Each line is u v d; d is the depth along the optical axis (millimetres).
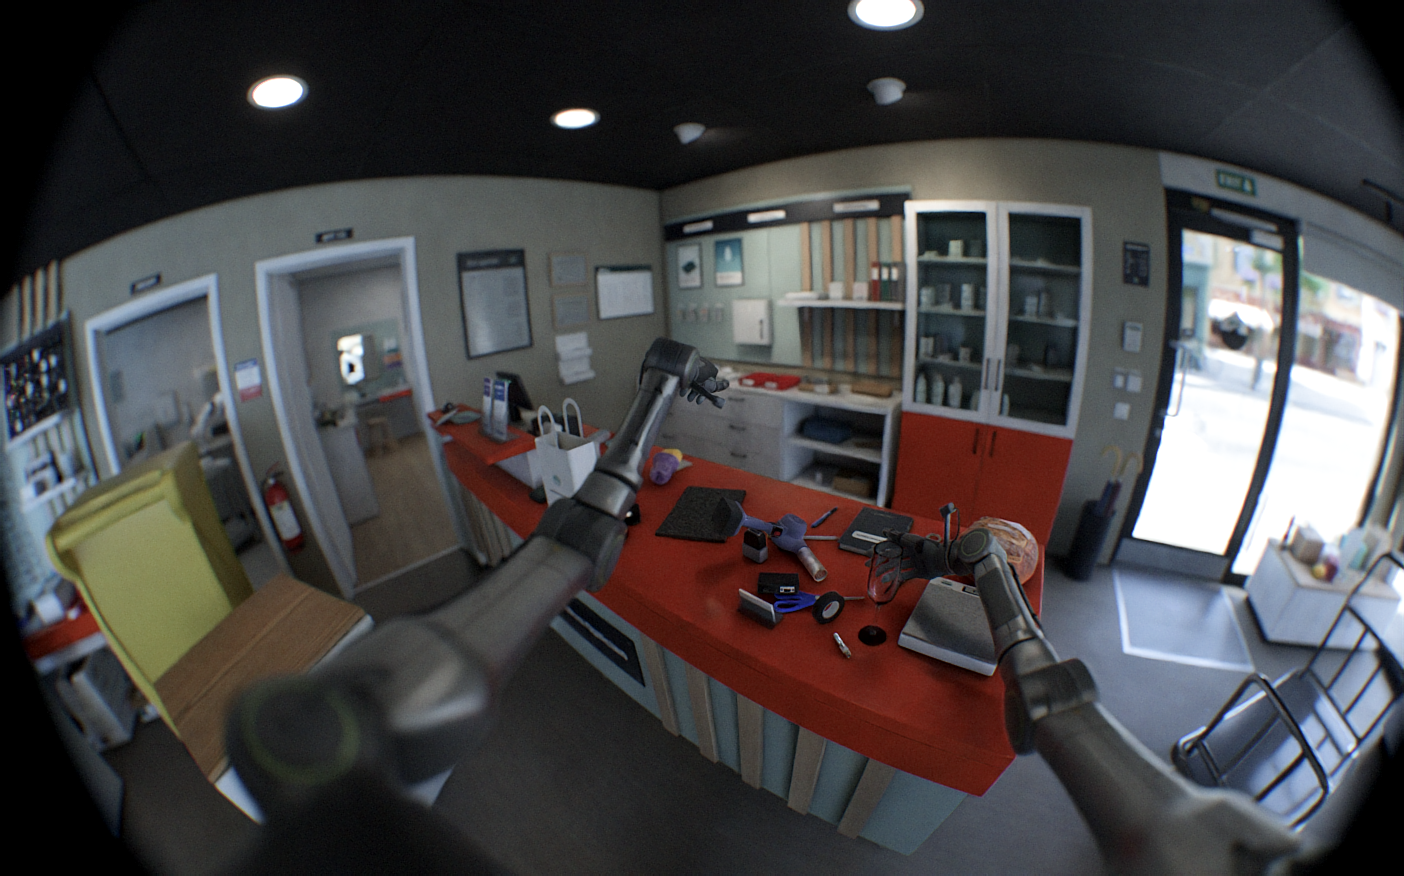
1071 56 778
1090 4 481
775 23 987
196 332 1966
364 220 1645
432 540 2577
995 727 481
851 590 884
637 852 842
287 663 580
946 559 665
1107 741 194
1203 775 383
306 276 3284
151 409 1502
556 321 2856
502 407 1377
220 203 863
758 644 750
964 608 720
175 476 567
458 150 1663
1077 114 1173
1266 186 692
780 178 2668
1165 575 1605
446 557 2394
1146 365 1550
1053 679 319
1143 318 1505
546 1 734
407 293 1983
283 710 93
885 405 2298
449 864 58
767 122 1917
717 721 939
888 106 1602
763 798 1052
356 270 4028
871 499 2527
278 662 567
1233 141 650
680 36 1054
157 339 1490
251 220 1066
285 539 1391
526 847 789
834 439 2593
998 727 479
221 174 684
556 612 386
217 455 2107
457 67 935
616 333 3327
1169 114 795
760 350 3160
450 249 2136
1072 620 1568
